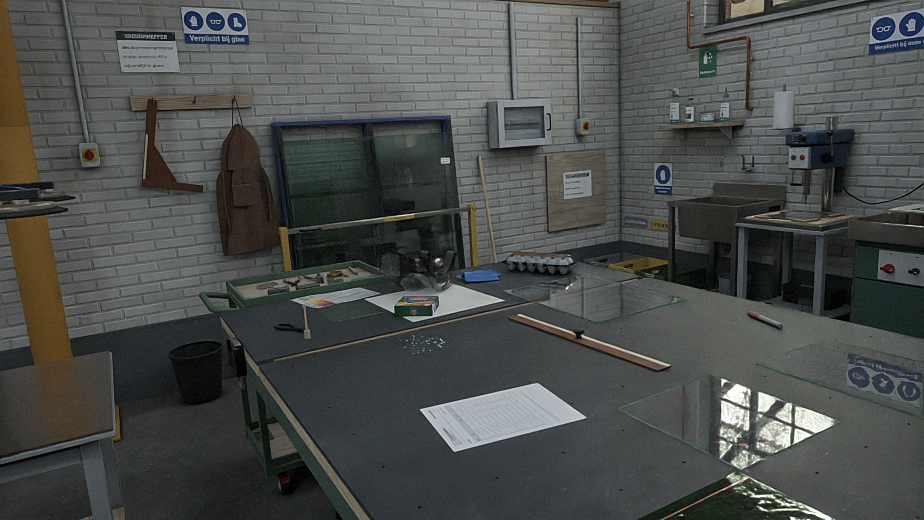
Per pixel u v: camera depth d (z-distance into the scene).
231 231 3.746
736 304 2.011
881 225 3.030
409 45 4.256
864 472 1.035
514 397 1.403
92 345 3.545
